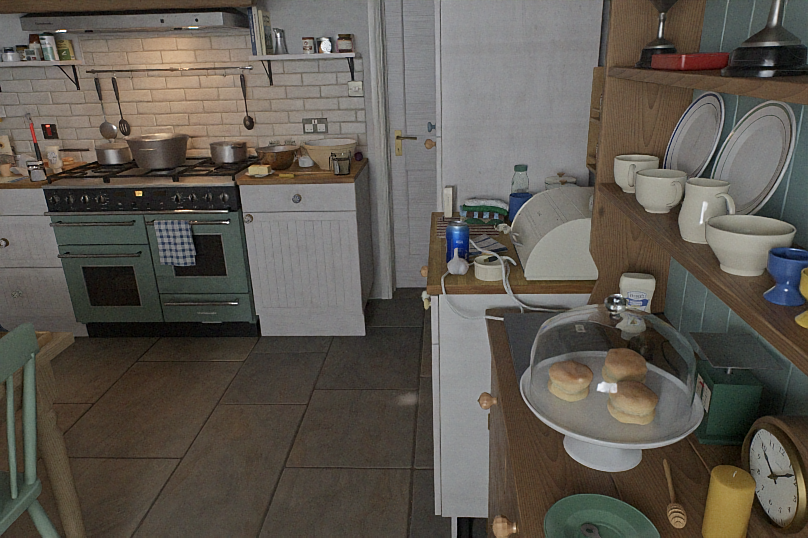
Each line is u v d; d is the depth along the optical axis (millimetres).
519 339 1295
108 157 3308
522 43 2030
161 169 3230
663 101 1281
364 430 2479
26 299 3298
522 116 2113
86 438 2496
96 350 3252
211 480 2219
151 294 3203
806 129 879
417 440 2405
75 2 2762
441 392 1654
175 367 3042
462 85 2089
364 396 2725
